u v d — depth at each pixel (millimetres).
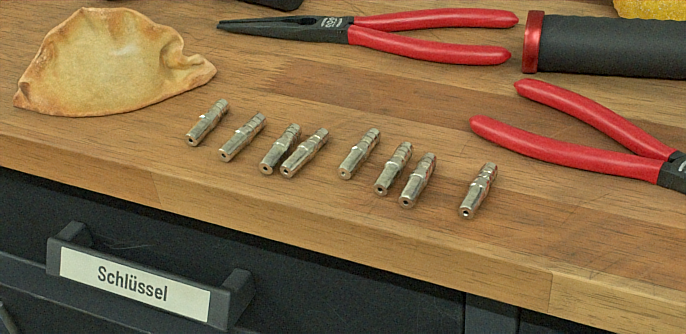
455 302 455
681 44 440
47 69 469
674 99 449
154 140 456
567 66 463
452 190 407
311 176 423
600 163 401
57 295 661
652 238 373
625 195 396
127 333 657
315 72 495
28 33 557
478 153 427
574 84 466
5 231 624
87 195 539
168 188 443
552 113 448
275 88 486
